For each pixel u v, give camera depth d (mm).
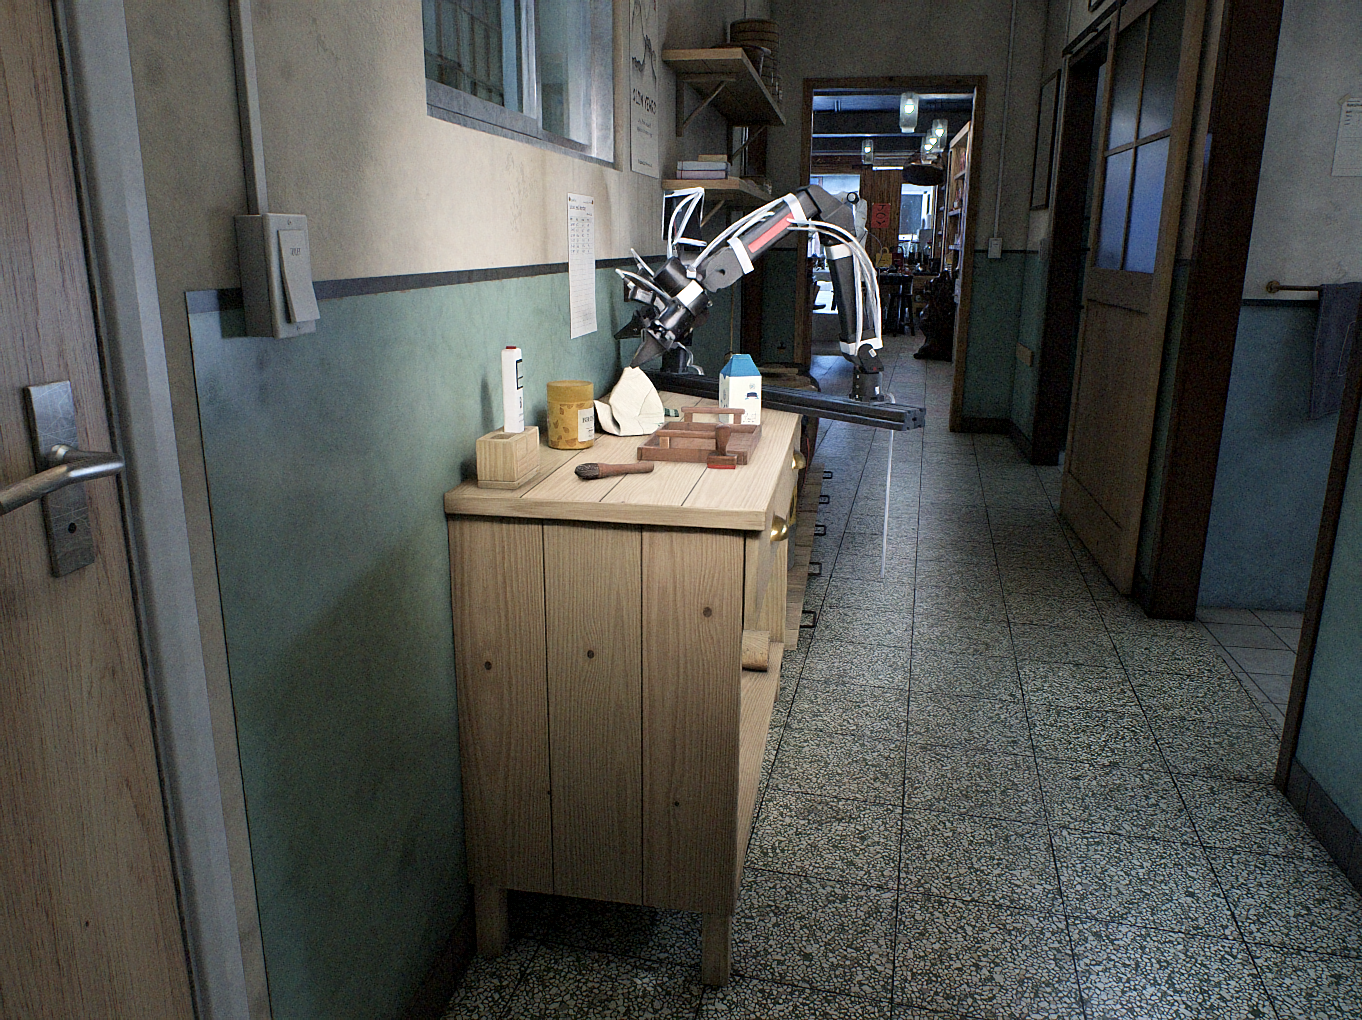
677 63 2957
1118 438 3627
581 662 1534
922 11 5856
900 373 9259
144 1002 905
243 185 973
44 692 773
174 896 941
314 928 1180
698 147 3638
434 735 1508
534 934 1764
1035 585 3574
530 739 1584
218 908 984
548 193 1925
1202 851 2013
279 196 1035
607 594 1497
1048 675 2833
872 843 2038
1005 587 3552
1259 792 2231
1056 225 5182
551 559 1499
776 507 1775
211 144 922
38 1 732
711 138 3936
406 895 1436
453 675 1571
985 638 3095
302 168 1074
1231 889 1894
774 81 4122
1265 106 2836
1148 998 1619
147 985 908
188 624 918
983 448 5933
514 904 1844
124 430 837
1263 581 3323
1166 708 2634
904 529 4258
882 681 2789
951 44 5873
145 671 889
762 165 6061
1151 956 1715
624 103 2491
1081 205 5133
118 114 797
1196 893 1883
